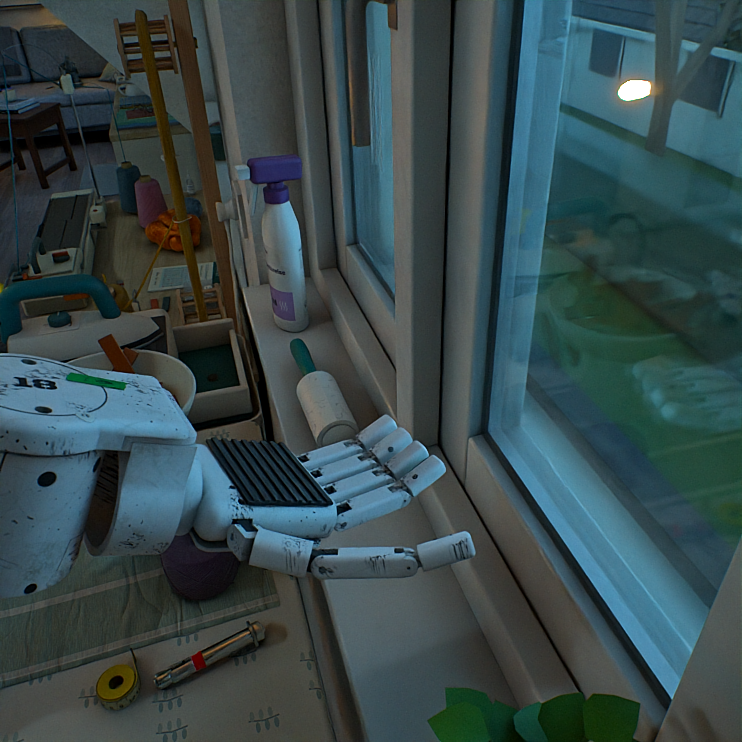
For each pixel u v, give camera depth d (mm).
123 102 3431
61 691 717
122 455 330
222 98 1123
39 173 4791
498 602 520
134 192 2274
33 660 747
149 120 3113
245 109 942
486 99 432
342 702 1083
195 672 729
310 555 348
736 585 288
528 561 511
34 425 282
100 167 5219
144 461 327
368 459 461
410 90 474
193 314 1483
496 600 522
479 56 429
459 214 513
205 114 1228
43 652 755
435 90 477
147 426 319
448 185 523
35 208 4535
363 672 530
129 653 751
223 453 405
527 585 522
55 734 679
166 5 2184
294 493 389
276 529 378
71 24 2140
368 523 659
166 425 325
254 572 836
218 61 1052
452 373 600
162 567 793
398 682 522
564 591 459
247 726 679
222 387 1195
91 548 352
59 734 679
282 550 342
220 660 740
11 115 4656
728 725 312
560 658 487
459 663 533
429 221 533
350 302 930
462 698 347
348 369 882
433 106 483
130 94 3585
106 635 770
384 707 506
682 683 342
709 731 327
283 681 717
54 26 5776
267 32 896
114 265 1982
